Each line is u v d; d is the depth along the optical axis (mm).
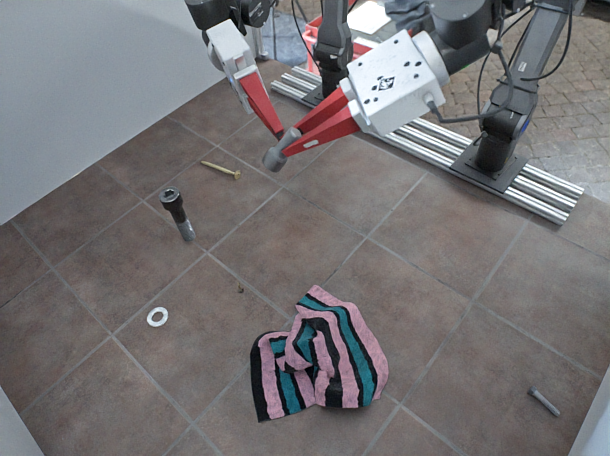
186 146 1091
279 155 577
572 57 2604
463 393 666
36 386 727
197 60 1169
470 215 882
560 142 2150
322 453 630
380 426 646
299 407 668
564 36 2758
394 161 997
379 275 811
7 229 963
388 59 517
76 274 869
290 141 561
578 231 836
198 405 687
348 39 989
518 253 816
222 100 1203
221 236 900
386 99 484
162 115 1171
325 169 999
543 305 746
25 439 643
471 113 2348
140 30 1002
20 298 843
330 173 989
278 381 695
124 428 673
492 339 716
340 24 965
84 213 974
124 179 1034
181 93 1183
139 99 1092
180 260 870
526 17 2947
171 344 757
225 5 666
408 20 2093
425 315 753
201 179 1012
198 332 768
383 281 802
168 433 664
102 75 985
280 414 665
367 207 917
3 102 853
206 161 1049
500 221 866
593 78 2457
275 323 767
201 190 989
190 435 660
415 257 829
